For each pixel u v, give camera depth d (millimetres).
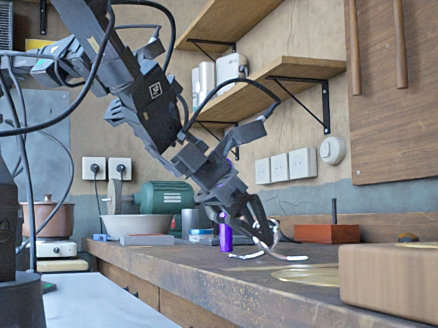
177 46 1745
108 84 554
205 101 582
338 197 1146
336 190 1153
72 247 1322
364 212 1057
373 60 1011
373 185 1031
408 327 233
